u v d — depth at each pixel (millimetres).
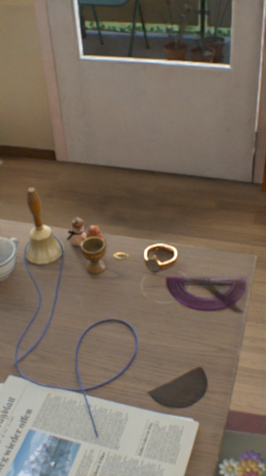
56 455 803
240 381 1771
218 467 1001
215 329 986
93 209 2507
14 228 1236
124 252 1155
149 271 1108
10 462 796
